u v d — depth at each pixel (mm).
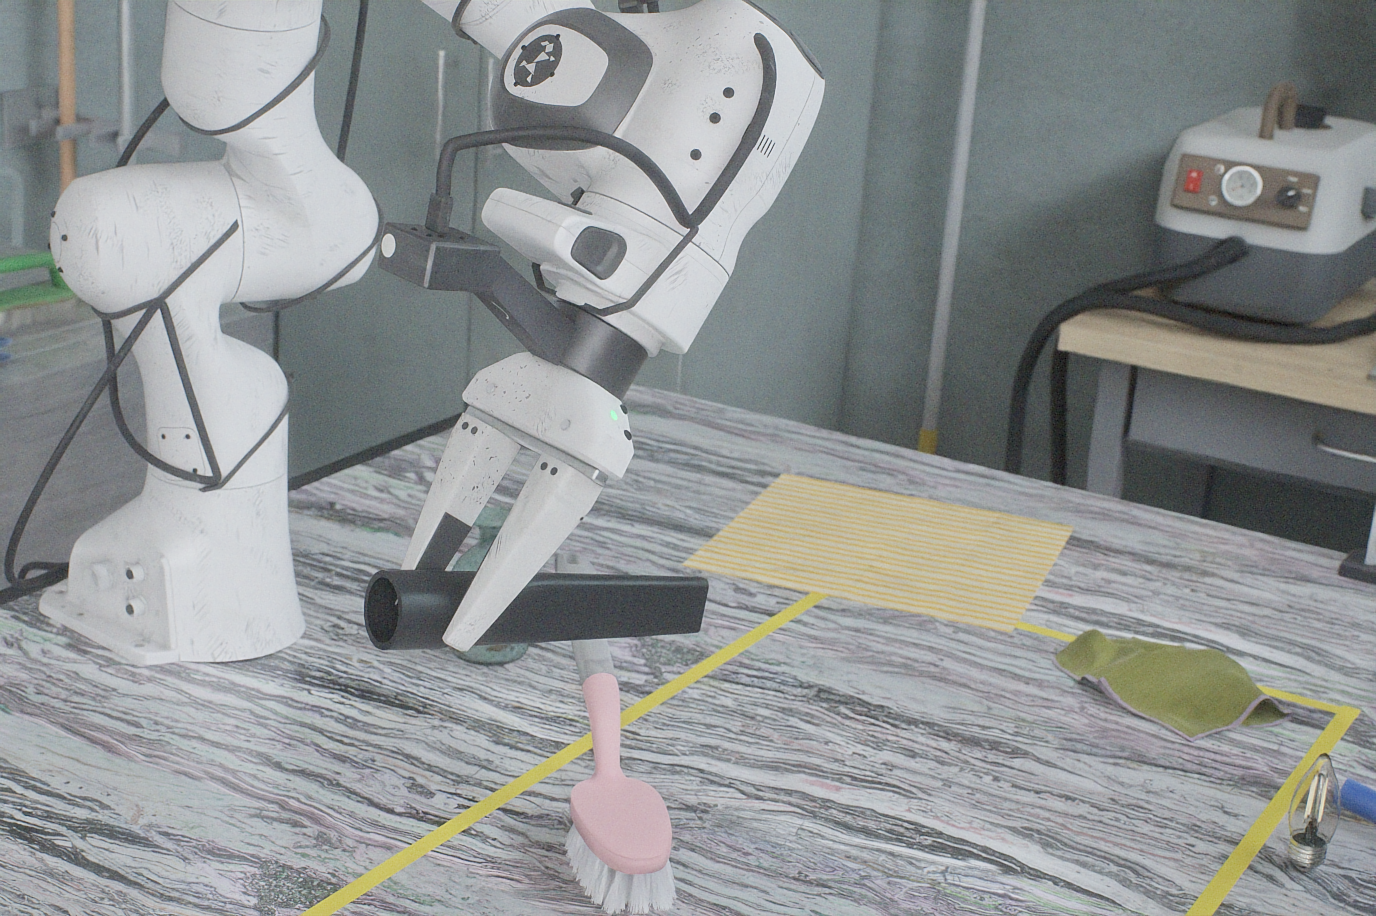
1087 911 1470
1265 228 3036
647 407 2471
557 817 1542
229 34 1556
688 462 2299
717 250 1122
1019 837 1563
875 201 3855
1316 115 3206
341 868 1454
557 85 1149
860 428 3983
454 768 1602
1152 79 3555
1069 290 3717
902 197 3828
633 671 1787
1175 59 3529
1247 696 1764
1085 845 1558
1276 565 2130
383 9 3515
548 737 1661
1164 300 3204
